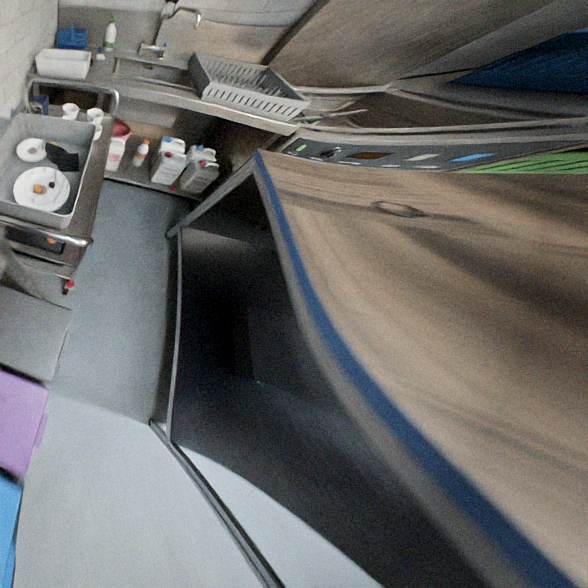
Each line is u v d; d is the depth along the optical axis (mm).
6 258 274
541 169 758
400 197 521
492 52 863
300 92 978
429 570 584
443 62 883
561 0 789
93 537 680
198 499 715
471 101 762
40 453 818
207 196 1341
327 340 357
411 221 477
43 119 791
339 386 343
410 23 782
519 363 337
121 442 823
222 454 643
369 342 339
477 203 502
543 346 350
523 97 743
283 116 767
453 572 588
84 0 1088
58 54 1033
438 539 605
